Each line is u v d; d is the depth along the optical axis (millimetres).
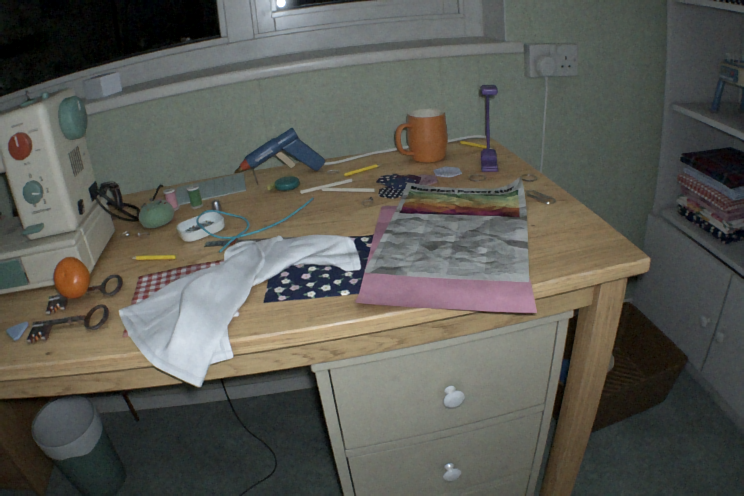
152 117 1095
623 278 663
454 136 1268
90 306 635
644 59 1265
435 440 789
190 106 1105
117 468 1153
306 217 835
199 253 753
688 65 1224
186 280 661
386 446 772
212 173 1187
